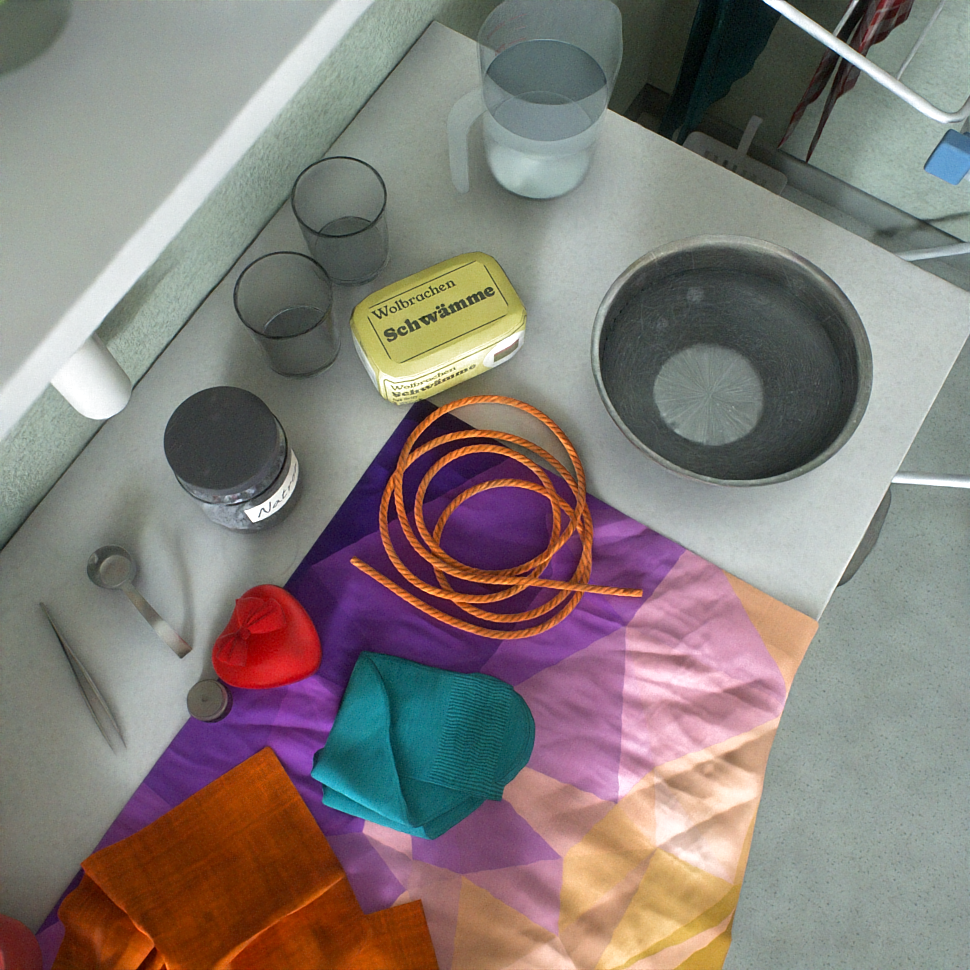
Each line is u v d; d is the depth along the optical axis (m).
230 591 0.824
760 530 0.845
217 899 0.733
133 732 0.787
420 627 0.815
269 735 0.786
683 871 0.756
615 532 0.842
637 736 0.788
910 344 0.903
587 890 0.752
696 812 0.770
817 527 0.847
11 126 0.371
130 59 0.382
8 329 0.345
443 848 0.760
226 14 0.389
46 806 0.768
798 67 1.732
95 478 0.854
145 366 0.885
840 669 1.665
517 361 0.893
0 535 0.826
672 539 0.842
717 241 0.824
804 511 0.851
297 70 0.392
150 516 0.843
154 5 0.390
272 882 0.745
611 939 0.741
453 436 0.862
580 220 0.941
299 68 0.392
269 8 0.390
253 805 0.768
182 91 0.377
